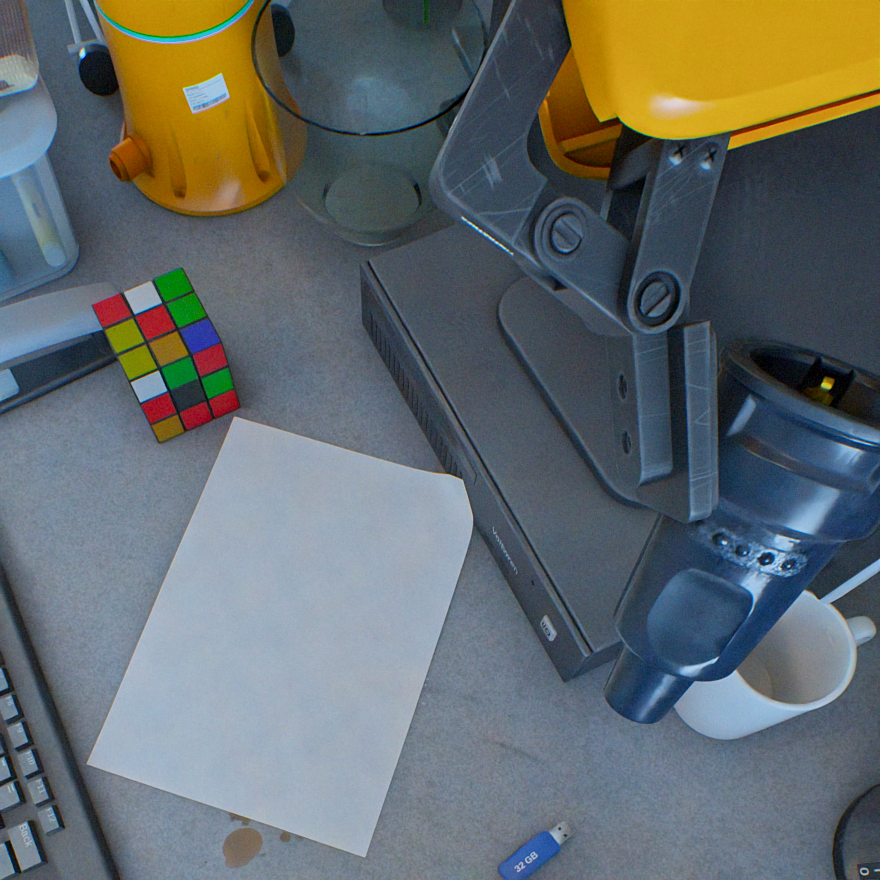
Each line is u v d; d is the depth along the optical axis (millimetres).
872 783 519
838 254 328
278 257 621
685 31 115
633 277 142
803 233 338
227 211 627
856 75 120
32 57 476
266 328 606
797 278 352
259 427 585
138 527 569
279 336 604
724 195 367
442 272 539
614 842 513
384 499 570
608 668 540
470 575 557
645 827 515
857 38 116
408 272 539
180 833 518
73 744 532
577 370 506
